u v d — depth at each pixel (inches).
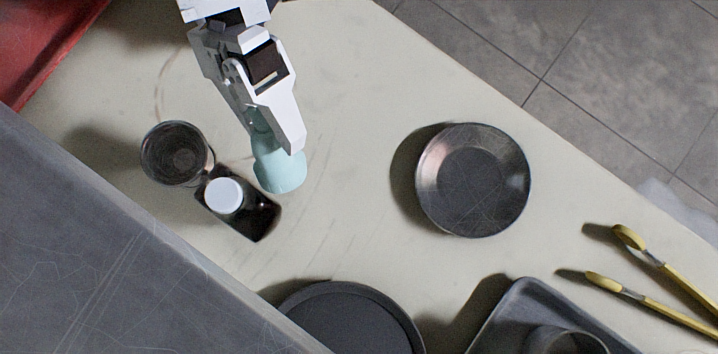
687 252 26.06
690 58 61.60
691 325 25.11
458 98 26.52
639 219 26.15
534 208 26.12
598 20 61.81
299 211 25.94
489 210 25.88
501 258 25.89
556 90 61.02
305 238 25.84
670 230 26.13
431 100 26.50
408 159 26.23
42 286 5.73
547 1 61.90
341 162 26.17
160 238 5.90
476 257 25.87
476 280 25.78
